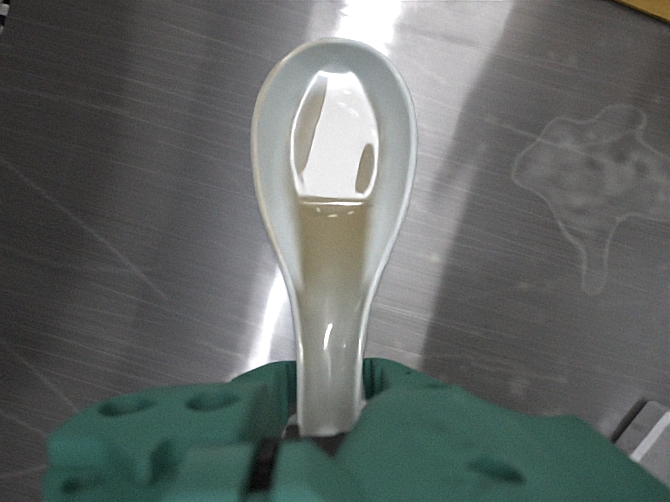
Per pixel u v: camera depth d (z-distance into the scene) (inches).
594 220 5.61
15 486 5.86
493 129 5.62
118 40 5.71
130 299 5.77
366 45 5.13
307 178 5.52
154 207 5.74
